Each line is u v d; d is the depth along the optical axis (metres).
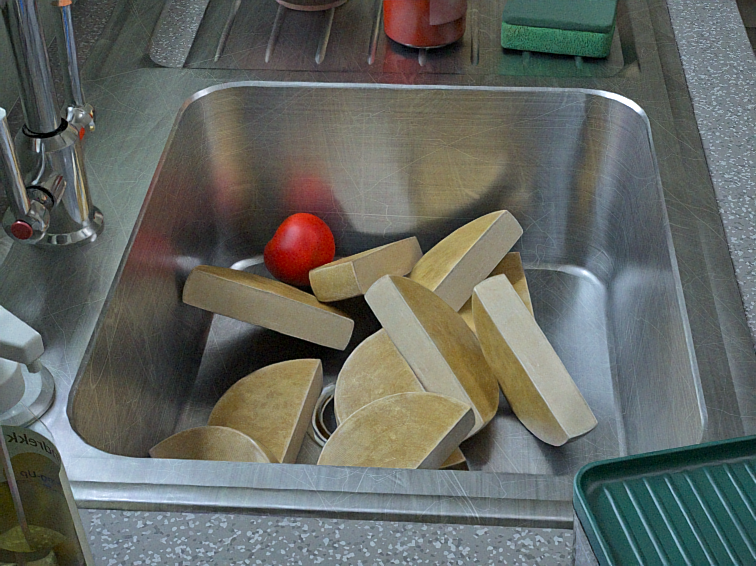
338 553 0.648
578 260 1.110
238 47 1.103
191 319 1.019
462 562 0.642
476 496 0.674
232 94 1.045
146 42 1.099
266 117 1.057
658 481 0.503
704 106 1.005
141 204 0.900
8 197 0.775
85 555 0.592
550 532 0.657
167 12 1.151
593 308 1.072
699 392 0.740
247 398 0.948
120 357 0.833
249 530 0.660
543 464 0.928
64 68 0.871
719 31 1.107
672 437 0.794
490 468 0.926
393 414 0.889
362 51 1.095
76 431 0.720
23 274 0.835
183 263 0.998
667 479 0.503
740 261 0.841
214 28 1.133
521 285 1.053
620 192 1.044
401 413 0.888
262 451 0.855
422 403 0.891
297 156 1.076
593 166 1.058
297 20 1.144
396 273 1.046
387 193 1.091
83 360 0.768
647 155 0.963
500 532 0.657
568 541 0.652
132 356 0.859
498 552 0.647
